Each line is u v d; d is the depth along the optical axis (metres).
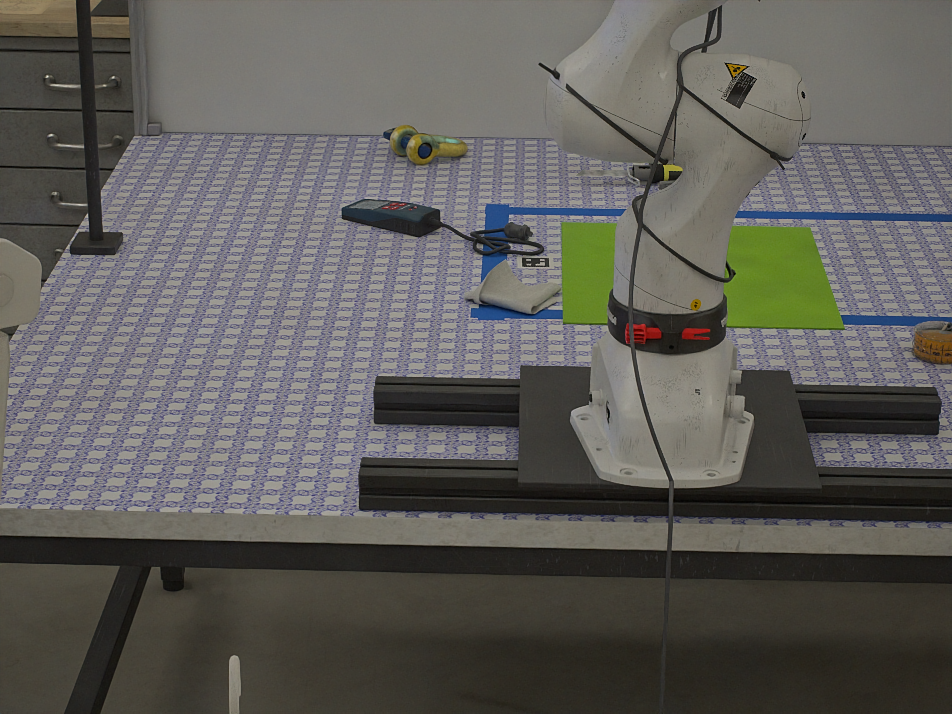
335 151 3.237
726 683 3.320
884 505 2.106
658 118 2.034
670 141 2.045
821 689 3.305
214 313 2.613
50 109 3.550
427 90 3.285
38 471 2.197
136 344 2.518
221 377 2.429
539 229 2.913
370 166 3.169
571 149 2.081
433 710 3.241
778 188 3.091
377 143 3.277
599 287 2.701
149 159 3.192
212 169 3.149
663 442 2.076
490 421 2.308
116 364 2.461
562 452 2.142
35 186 3.592
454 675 3.336
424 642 3.429
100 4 3.572
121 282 2.709
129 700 3.257
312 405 2.359
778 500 2.112
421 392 2.298
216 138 3.295
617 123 2.040
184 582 3.605
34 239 3.628
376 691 3.289
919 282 2.737
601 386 2.172
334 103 3.297
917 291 2.706
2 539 2.143
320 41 3.261
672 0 2.005
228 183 3.088
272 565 2.145
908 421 2.295
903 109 3.274
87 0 2.698
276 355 2.491
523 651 3.406
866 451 2.261
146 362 2.468
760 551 2.113
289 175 3.125
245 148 3.247
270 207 2.989
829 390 2.310
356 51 3.265
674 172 3.092
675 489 2.077
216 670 3.342
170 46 3.270
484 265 2.778
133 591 3.123
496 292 2.663
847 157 3.235
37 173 3.583
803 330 2.579
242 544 2.137
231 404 2.359
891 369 2.469
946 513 2.104
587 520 2.107
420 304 2.647
